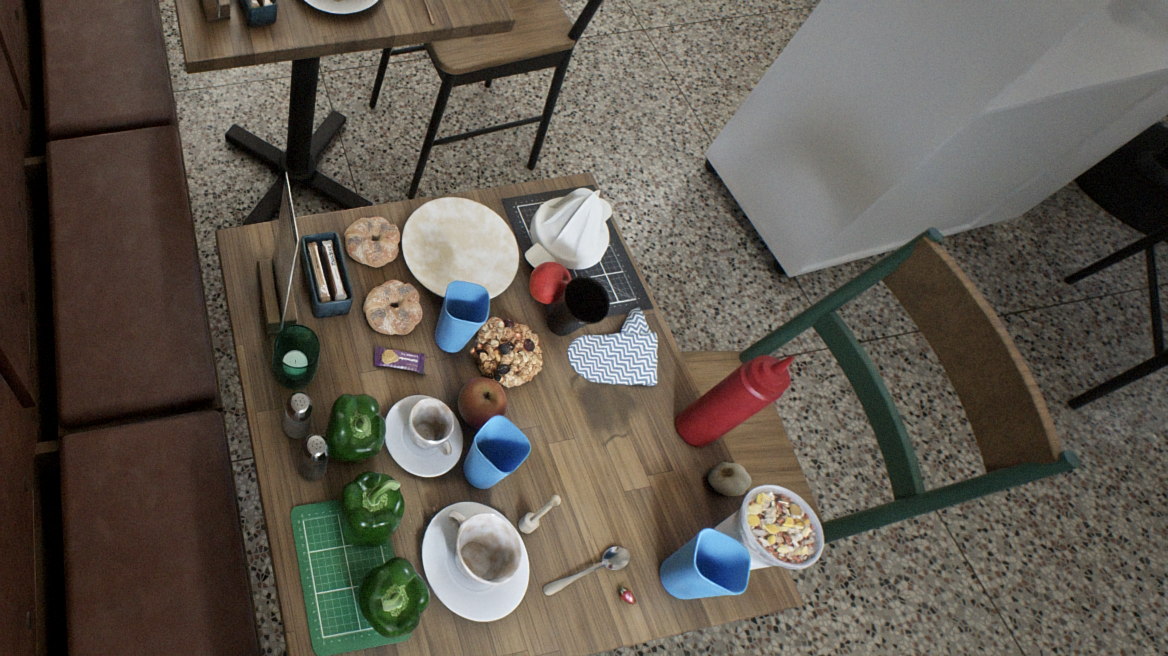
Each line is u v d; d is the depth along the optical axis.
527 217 1.171
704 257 2.069
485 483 0.927
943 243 2.106
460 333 0.996
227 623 1.142
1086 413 1.860
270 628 1.587
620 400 1.024
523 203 1.184
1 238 1.173
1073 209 2.174
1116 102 1.637
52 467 1.412
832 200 1.802
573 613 0.890
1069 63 1.533
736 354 1.393
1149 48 1.559
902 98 1.594
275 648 1.568
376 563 0.911
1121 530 1.719
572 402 1.022
